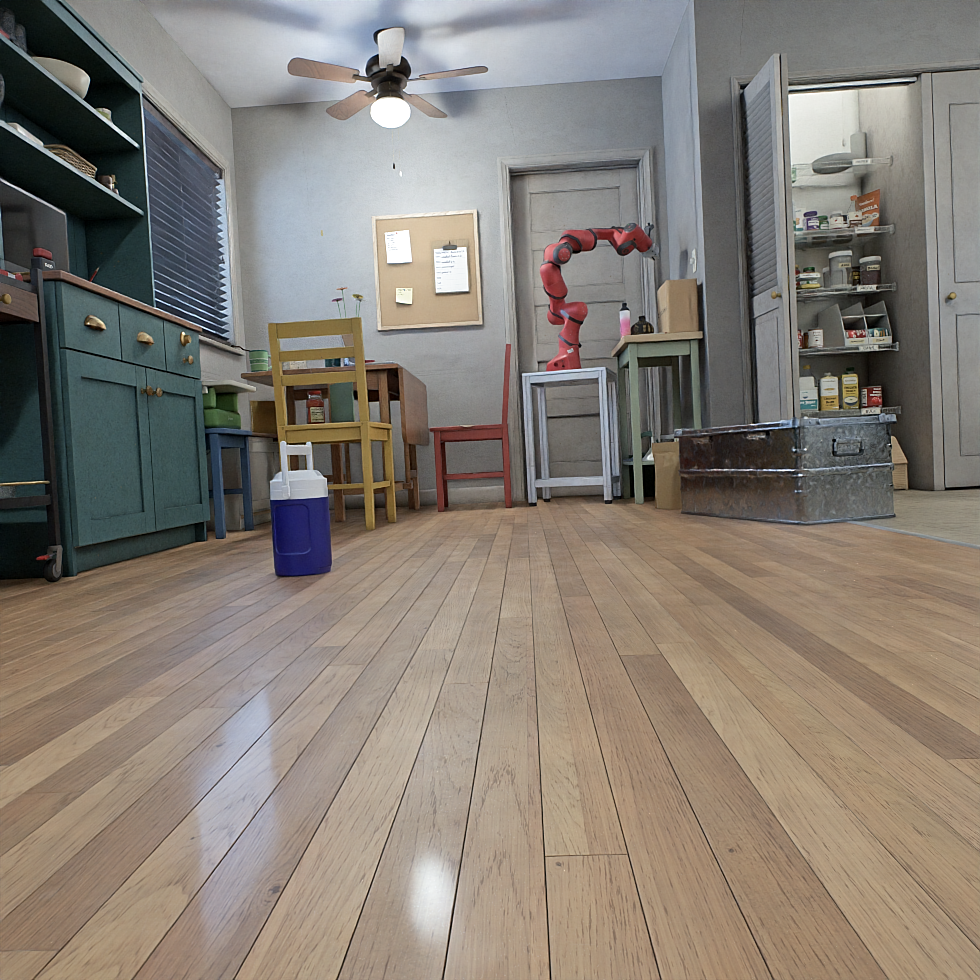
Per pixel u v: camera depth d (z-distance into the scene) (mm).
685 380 4585
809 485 2649
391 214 4959
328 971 438
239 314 4960
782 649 1071
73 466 2268
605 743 759
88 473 2356
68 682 1090
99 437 2427
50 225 2633
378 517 4122
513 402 4945
